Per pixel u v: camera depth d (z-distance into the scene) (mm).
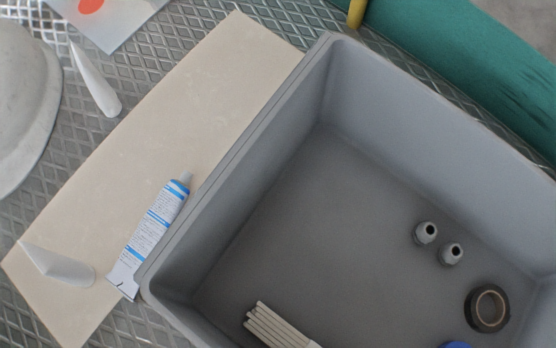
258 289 457
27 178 511
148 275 300
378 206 488
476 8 430
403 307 447
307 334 439
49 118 529
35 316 449
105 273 467
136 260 457
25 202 499
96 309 452
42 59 530
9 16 617
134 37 587
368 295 453
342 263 466
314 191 496
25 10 619
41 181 509
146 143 524
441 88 551
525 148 519
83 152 522
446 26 485
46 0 620
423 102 365
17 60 470
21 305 453
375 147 490
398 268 462
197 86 553
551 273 421
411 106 382
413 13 510
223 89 550
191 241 337
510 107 502
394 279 458
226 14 598
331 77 432
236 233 471
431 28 507
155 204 472
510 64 452
